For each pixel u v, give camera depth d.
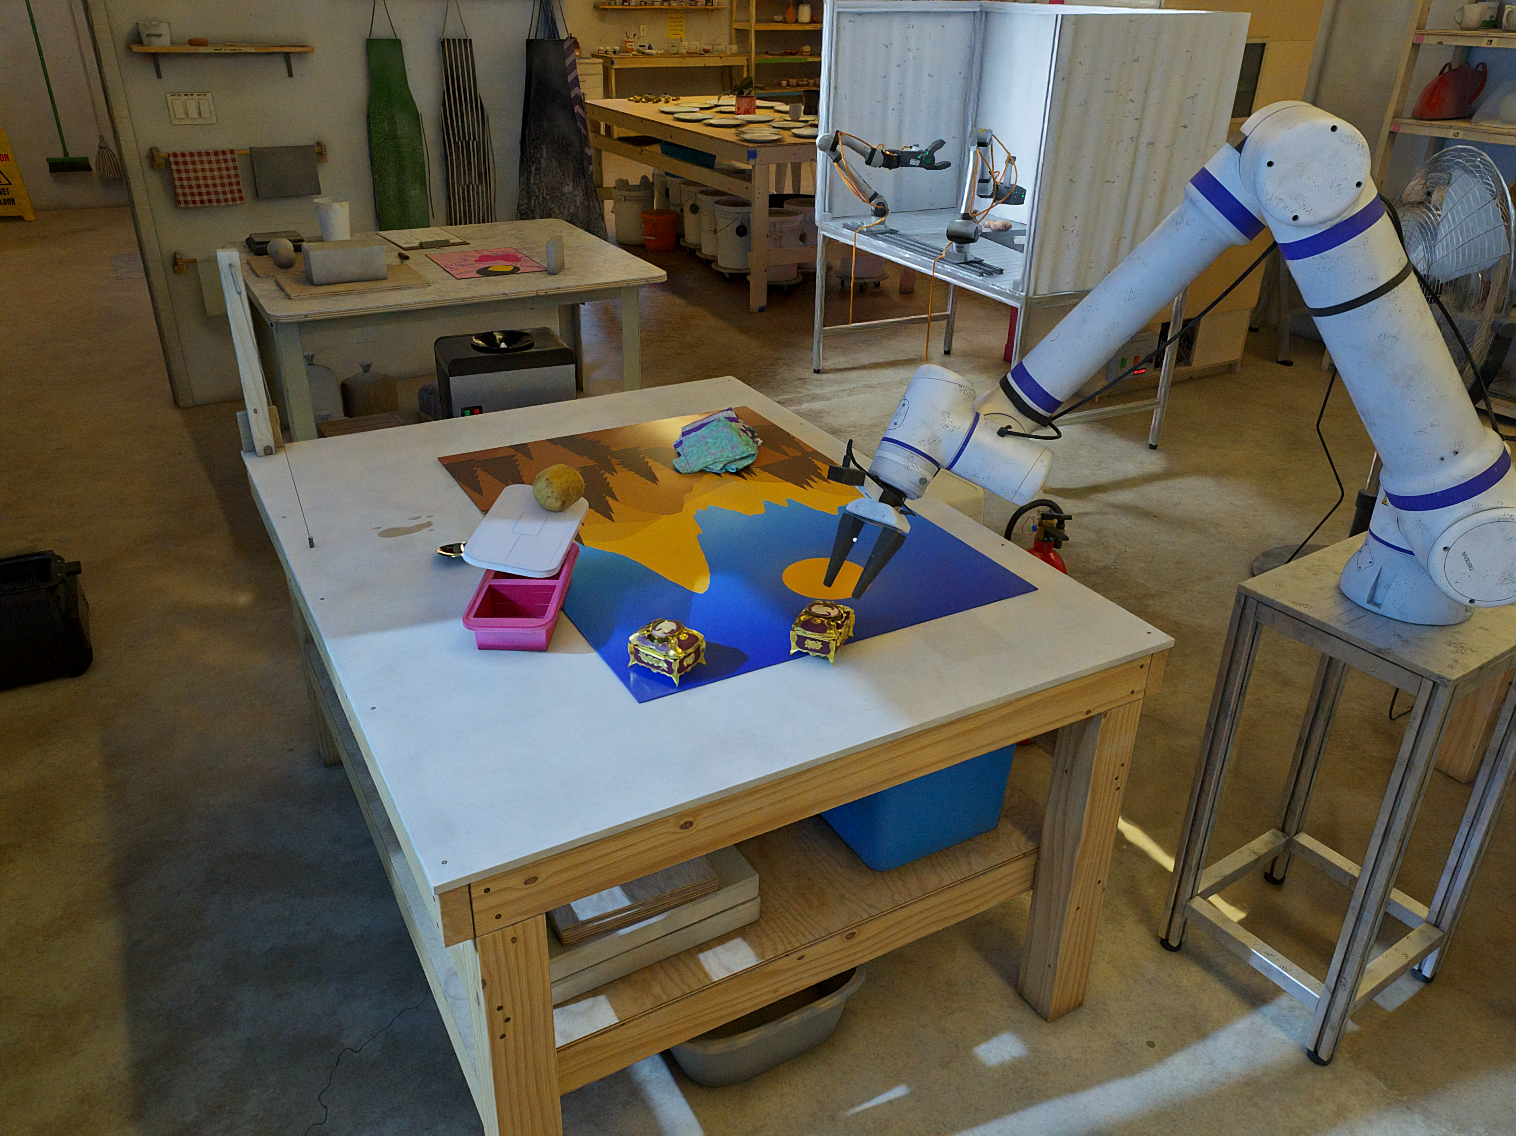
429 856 1.385
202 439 4.732
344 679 1.722
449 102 5.063
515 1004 1.485
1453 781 2.865
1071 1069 2.089
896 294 7.092
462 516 2.238
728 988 1.821
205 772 2.803
